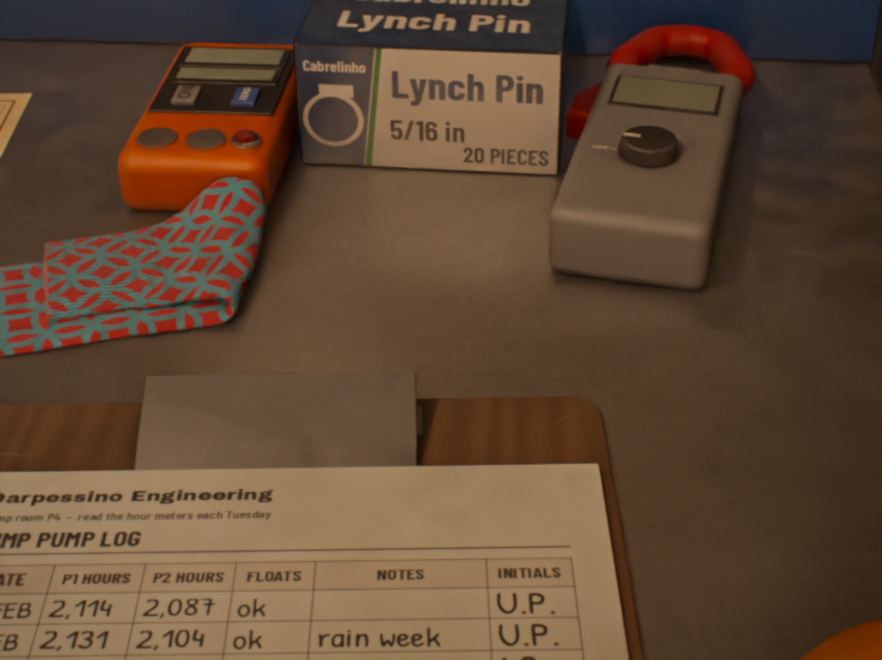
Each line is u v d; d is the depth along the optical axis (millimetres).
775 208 645
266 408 511
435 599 444
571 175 611
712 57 738
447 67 652
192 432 506
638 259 587
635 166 615
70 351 565
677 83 679
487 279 602
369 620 438
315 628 436
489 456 503
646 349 559
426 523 472
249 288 600
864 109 724
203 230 618
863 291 589
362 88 663
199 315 580
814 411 525
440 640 431
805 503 485
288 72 702
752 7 758
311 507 480
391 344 565
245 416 509
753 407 528
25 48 805
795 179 667
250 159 634
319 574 454
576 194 597
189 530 472
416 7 686
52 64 787
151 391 517
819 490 490
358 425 506
